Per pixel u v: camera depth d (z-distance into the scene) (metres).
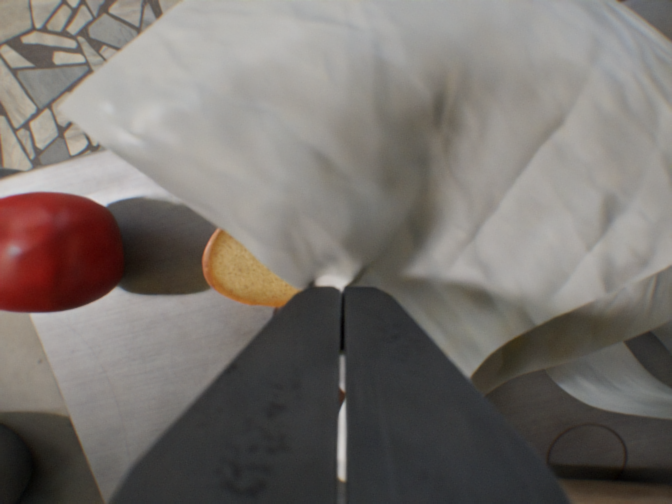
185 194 0.082
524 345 0.146
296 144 0.077
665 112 0.095
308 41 0.076
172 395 0.194
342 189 0.083
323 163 0.080
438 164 0.101
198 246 0.180
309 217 0.084
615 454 0.191
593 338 0.137
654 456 0.191
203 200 0.083
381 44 0.077
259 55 0.076
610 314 0.130
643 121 0.094
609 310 0.129
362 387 0.061
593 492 0.172
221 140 0.076
